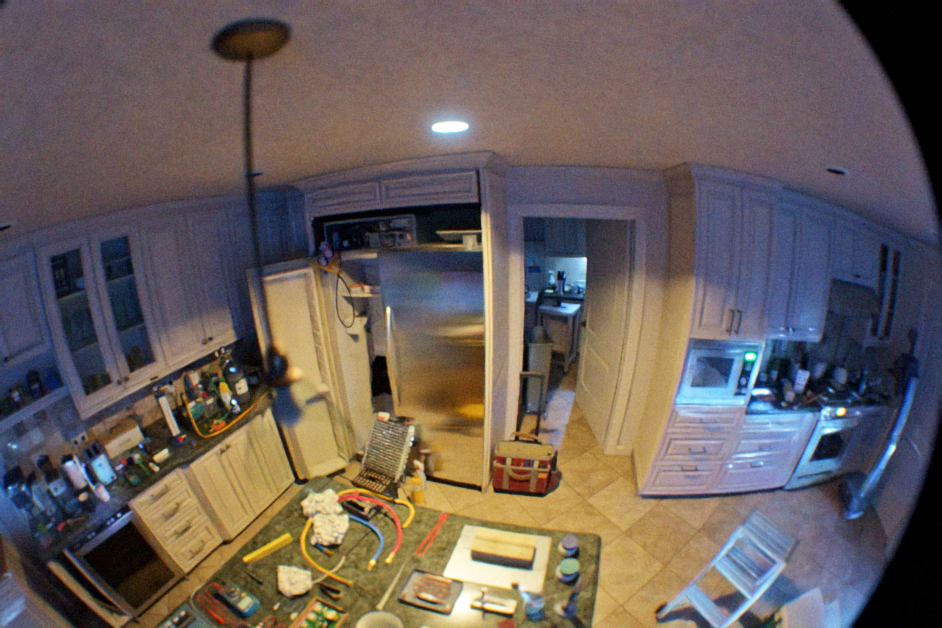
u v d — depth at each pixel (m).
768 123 0.452
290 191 2.699
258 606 0.835
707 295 1.534
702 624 0.878
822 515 0.927
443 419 2.403
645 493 2.032
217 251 2.213
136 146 0.616
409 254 2.111
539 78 0.612
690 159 1.248
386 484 2.378
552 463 2.405
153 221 1.682
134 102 0.388
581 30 0.363
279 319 2.291
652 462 1.952
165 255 1.806
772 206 1.157
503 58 0.519
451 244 2.092
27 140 0.248
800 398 1.388
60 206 0.776
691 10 0.201
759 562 1.033
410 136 1.244
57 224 1.011
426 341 2.256
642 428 2.407
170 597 1.330
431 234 2.407
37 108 0.194
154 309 1.766
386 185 2.002
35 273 0.968
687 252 1.635
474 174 1.782
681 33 0.272
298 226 2.832
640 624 1.103
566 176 2.206
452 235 2.051
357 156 1.587
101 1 0.105
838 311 1.070
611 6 0.270
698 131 0.763
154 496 1.451
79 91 0.243
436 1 0.321
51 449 1.141
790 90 0.242
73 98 0.249
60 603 0.677
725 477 1.713
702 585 1.153
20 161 0.290
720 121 0.598
